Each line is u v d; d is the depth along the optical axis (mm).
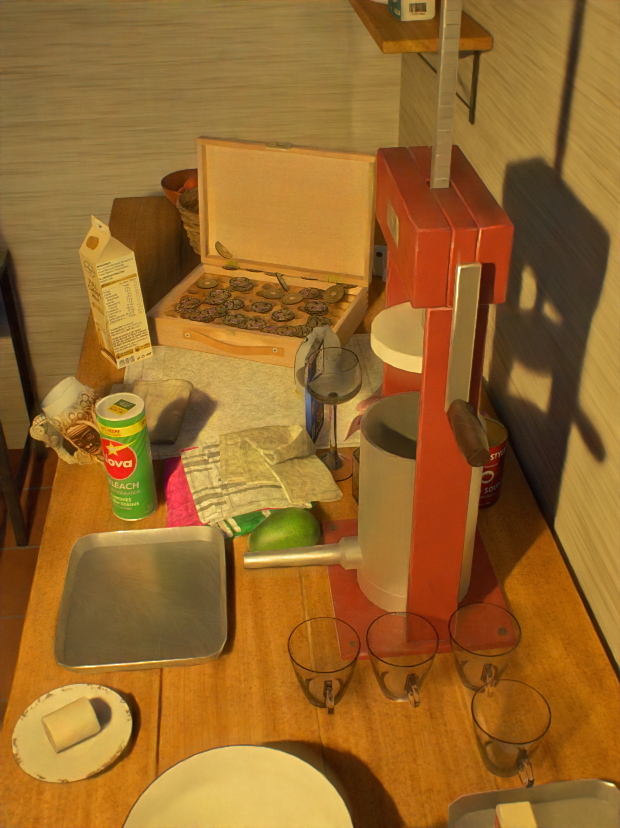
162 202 2372
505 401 1576
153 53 2234
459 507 1027
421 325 1033
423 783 997
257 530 1256
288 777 939
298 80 2300
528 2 1328
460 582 1174
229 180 1859
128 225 2253
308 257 1875
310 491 1352
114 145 2348
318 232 1843
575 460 1258
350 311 1750
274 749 936
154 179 2407
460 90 1742
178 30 2210
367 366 1697
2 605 2294
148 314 1753
